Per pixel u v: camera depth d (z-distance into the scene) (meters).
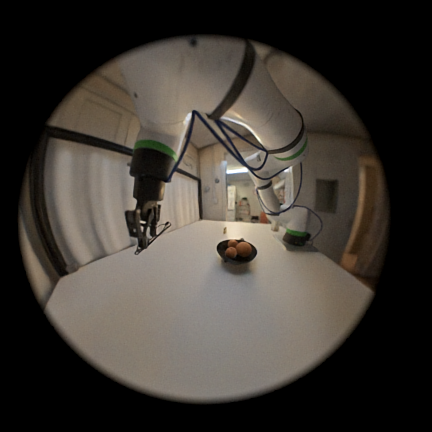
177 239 0.556
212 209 1.295
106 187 0.253
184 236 0.614
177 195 0.803
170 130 0.087
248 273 0.226
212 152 1.069
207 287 0.192
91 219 0.200
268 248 0.355
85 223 0.176
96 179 0.196
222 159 1.022
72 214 0.121
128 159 0.323
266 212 0.471
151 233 0.210
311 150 0.344
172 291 0.171
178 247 0.442
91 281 0.103
